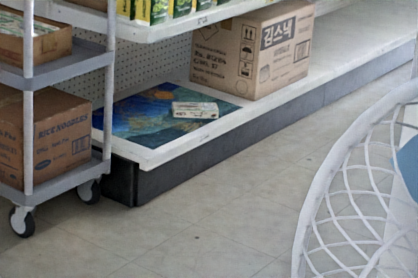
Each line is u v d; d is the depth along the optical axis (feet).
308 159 11.192
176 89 11.336
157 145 9.782
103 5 9.395
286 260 8.989
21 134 8.564
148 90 11.235
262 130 11.516
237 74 11.168
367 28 14.444
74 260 8.696
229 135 10.881
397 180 2.059
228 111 10.805
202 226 9.488
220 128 10.492
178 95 11.156
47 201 9.723
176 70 11.975
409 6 15.928
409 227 1.229
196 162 10.448
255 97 11.131
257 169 10.829
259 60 10.956
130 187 9.637
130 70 11.203
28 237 8.927
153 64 11.555
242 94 11.210
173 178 10.149
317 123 12.264
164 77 11.702
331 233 9.548
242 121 10.858
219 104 10.986
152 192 9.886
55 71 8.387
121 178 9.677
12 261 8.588
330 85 12.772
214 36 11.204
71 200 9.785
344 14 15.086
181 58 12.022
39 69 8.575
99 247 8.950
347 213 9.981
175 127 10.257
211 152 10.655
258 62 10.951
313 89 12.368
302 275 1.518
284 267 8.867
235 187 10.358
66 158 9.194
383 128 12.280
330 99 12.902
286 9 11.358
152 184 9.842
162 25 9.156
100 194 9.603
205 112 10.534
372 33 14.213
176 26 9.304
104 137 9.364
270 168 10.880
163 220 9.542
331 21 14.640
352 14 15.127
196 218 9.634
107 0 9.348
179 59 11.991
